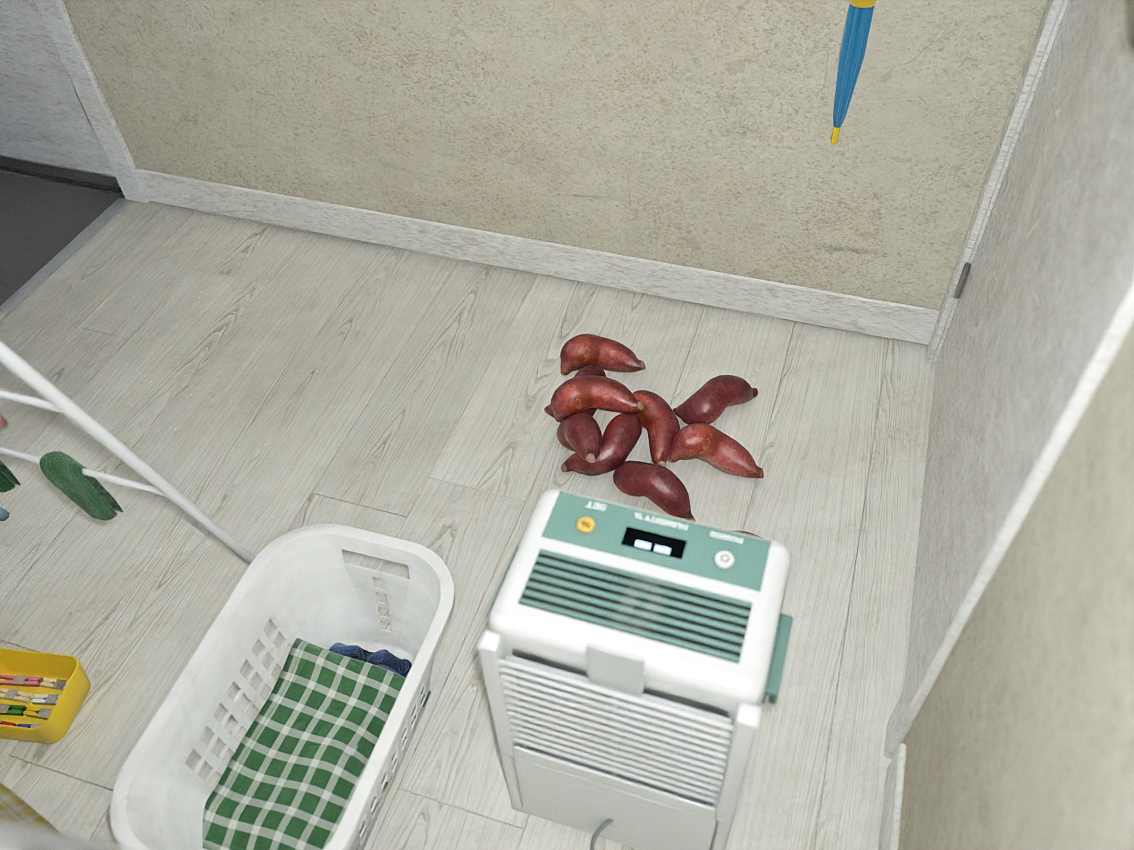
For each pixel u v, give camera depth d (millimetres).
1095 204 968
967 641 1082
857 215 1808
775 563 1037
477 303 2107
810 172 1774
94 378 1983
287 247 2264
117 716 1477
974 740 957
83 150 2362
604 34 1705
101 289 2178
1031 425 1024
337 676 1429
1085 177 1036
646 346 1997
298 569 1425
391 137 2024
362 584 1458
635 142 1844
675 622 988
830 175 1766
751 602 1004
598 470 1733
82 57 2117
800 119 1705
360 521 1713
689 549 1050
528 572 1038
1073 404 828
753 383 1914
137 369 1997
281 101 2048
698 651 967
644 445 1813
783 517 1689
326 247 2260
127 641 1564
